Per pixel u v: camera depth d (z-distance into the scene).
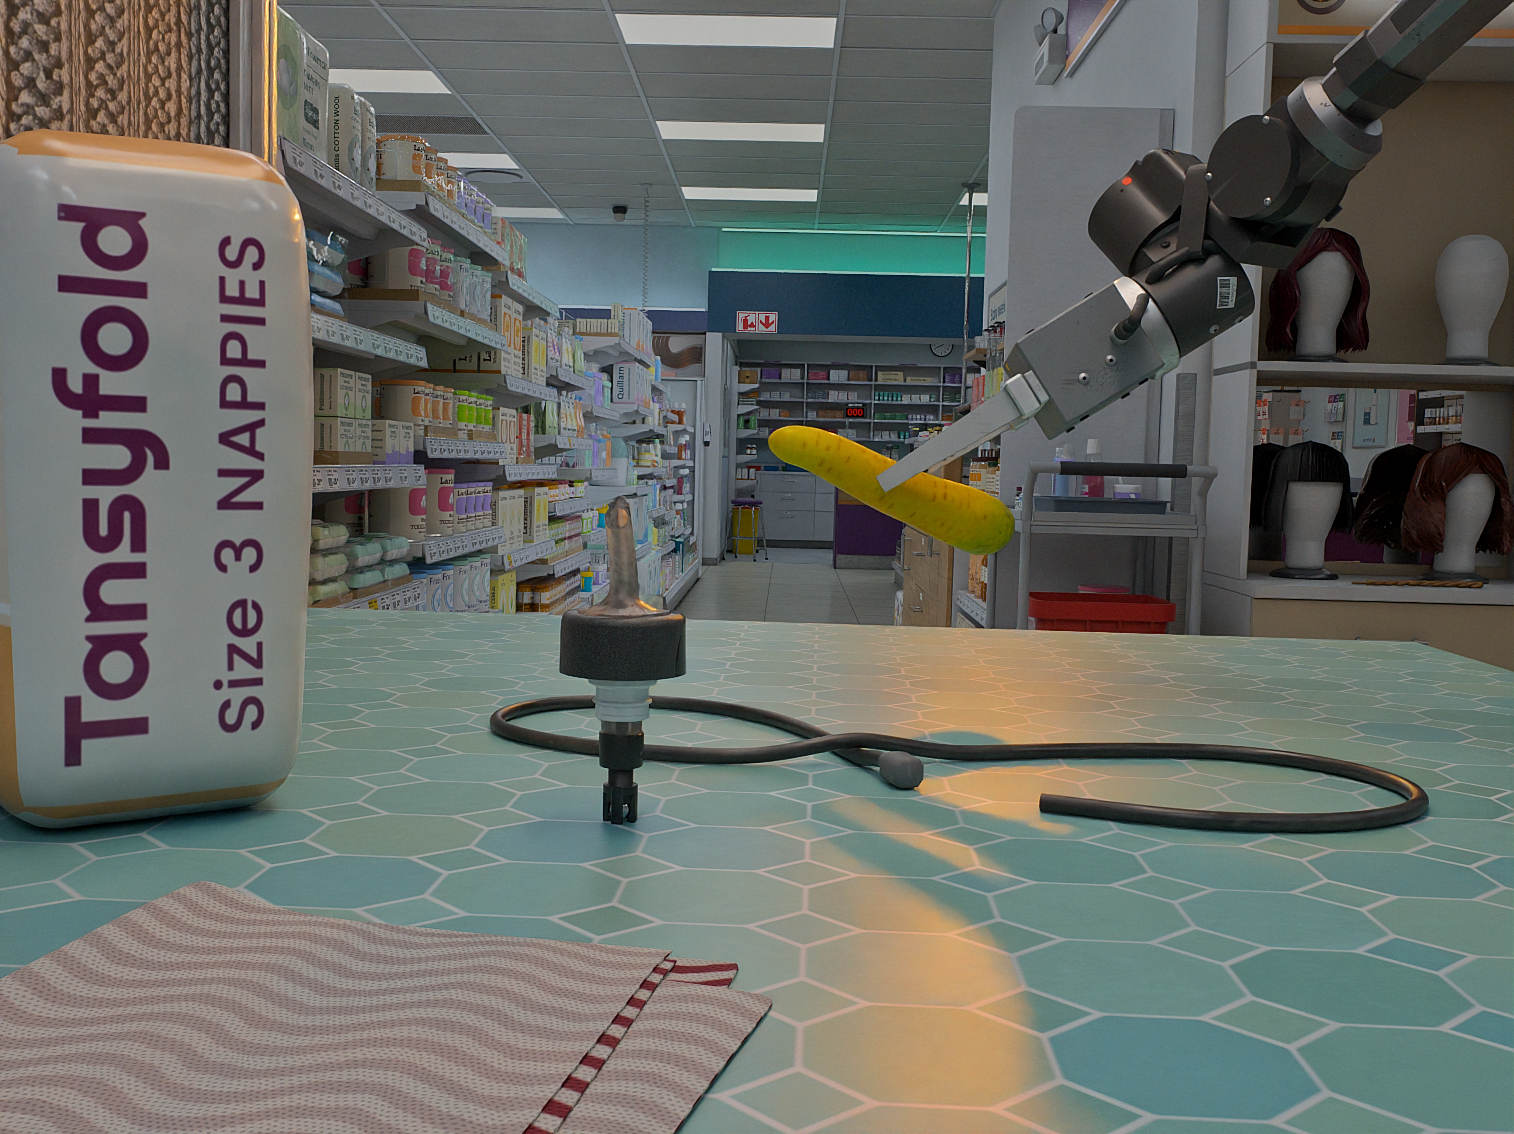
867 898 0.461
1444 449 3.539
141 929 0.383
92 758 0.500
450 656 0.990
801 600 10.762
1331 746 0.743
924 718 0.794
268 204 0.526
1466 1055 0.347
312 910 0.435
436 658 0.979
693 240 14.552
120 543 0.502
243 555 0.528
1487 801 0.624
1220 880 0.492
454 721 0.749
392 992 0.358
